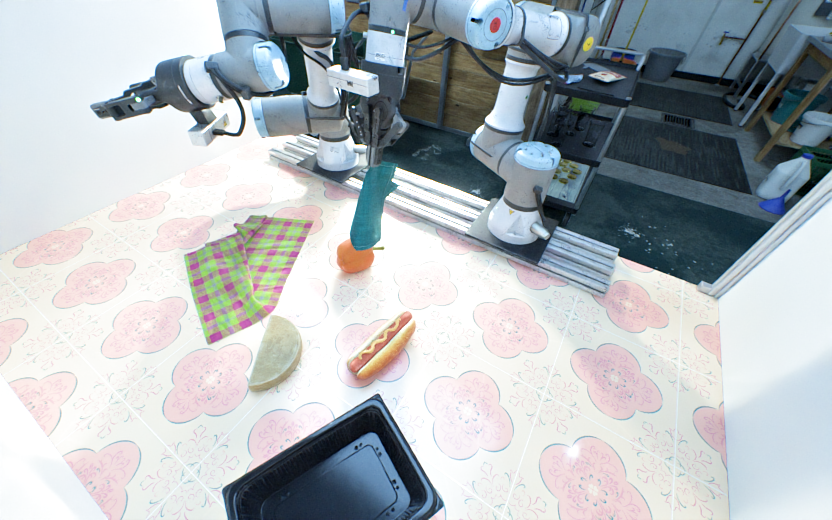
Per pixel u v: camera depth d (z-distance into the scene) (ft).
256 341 2.029
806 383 1.415
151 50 2.753
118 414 1.707
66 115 2.481
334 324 2.133
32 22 2.174
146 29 2.673
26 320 2.085
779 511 1.279
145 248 2.571
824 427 1.260
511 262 2.584
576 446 1.666
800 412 1.381
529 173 2.213
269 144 3.843
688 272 6.741
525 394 1.846
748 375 1.758
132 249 2.559
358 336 2.075
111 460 1.562
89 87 2.526
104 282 2.320
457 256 2.613
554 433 1.706
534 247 2.539
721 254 7.161
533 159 2.152
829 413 1.266
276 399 1.785
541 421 1.746
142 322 2.100
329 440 1.546
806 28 11.309
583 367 1.972
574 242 2.658
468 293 2.349
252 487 1.391
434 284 2.399
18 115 2.282
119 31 2.543
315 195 3.145
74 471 1.527
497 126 2.368
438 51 1.792
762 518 1.331
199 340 2.022
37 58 2.252
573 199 7.606
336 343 2.036
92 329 2.053
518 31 1.611
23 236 2.547
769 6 13.601
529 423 1.737
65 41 2.329
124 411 1.718
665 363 2.007
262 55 1.532
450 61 9.790
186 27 2.894
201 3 2.917
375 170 2.127
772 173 8.576
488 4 1.394
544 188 2.296
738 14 14.147
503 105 2.310
